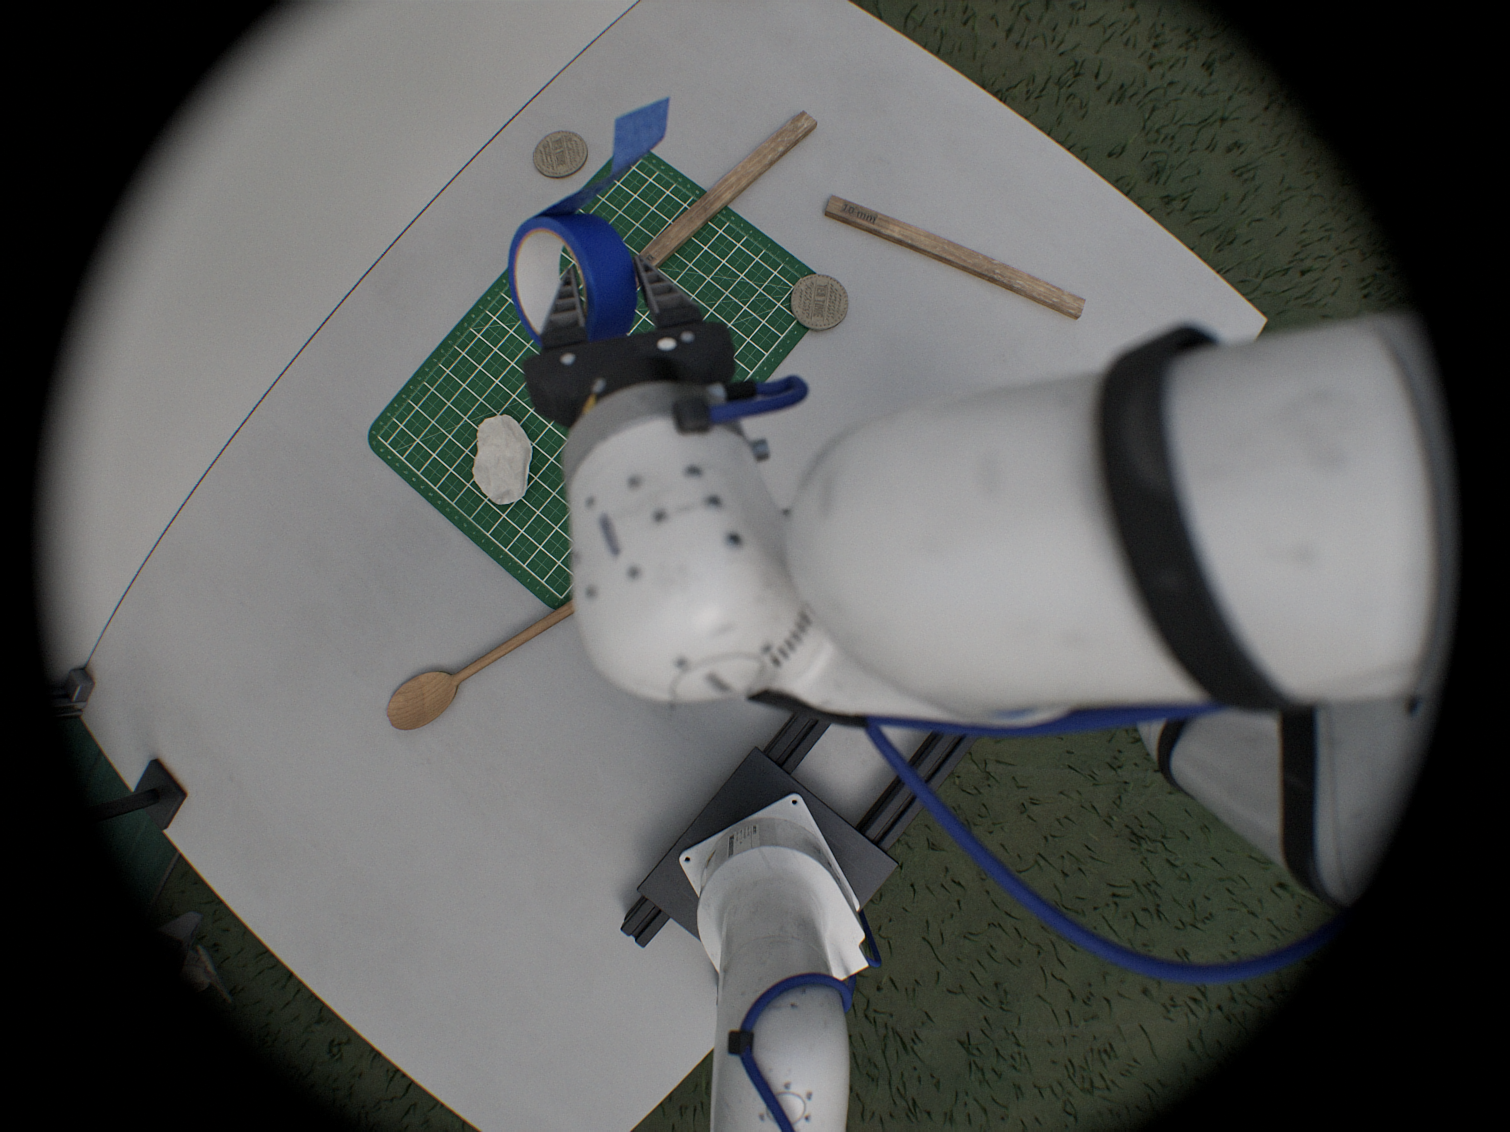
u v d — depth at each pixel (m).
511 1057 0.589
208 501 0.639
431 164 0.630
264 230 0.517
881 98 0.677
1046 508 0.118
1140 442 0.104
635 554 0.187
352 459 0.642
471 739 0.618
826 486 0.148
